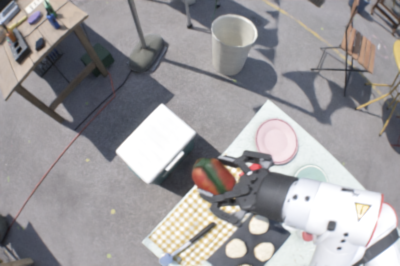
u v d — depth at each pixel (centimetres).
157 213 140.2
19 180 143.1
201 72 173.6
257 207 31.0
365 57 129.6
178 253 65.3
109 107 164.2
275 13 198.8
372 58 129.9
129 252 130.6
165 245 66.1
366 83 171.5
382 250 22.4
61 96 143.5
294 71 175.6
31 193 139.2
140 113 162.6
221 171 40.7
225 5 200.3
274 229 66.9
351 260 23.4
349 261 23.2
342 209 22.2
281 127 78.1
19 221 131.2
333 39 191.2
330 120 161.7
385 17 220.3
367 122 161.5
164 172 128.2
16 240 124.8
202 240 66.8
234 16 143.2
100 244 131.4
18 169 146.2
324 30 194.7
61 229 132.9
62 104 165.5
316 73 175.8
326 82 173.1
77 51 183.3
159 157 120.5
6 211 132.6
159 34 186.9
